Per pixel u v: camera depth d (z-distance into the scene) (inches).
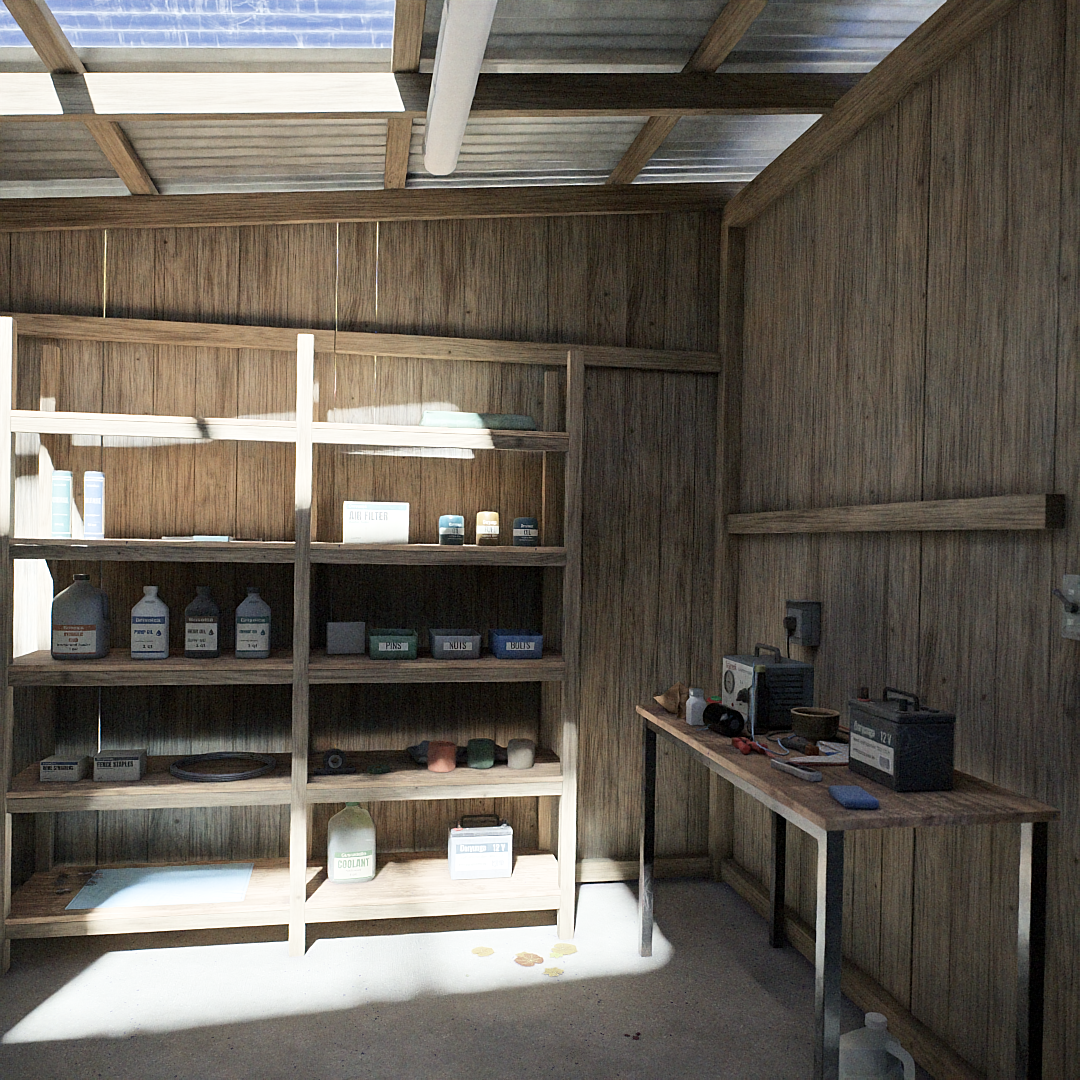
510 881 118.87
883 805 70.98
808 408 116.10
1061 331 74.08
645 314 136.58
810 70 108.55
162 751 125.22
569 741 116.13
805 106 104.63
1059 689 73.71
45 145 110.19
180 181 124.35
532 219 133.31
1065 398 73.55
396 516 116.36
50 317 120.23
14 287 121.02
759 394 130.57
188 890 113.85
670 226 137.08
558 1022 96.31
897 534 96.36
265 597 127.36
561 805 116.47
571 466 115.65
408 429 111.97
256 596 114.16
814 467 114.32
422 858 126.88
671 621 138.02
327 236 128.14
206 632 112.85
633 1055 90.35
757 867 128.84
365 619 129.86
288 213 126.01
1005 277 80.76
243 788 109.10
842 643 107.02
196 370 125.31
